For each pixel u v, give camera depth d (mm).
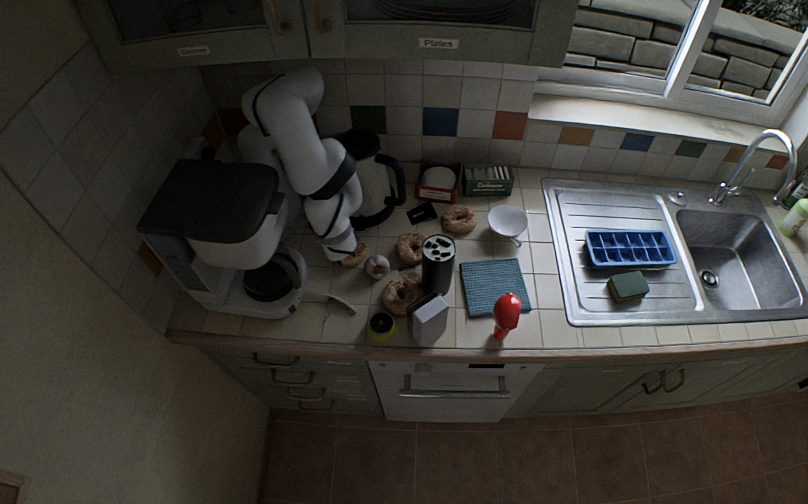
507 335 887
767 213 1187
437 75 995
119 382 690
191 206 680
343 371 1106
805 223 1178
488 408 1350
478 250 1049
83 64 544
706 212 1180
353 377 1143
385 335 872
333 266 1004
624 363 1043
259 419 1444
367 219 1068
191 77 911
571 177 1230
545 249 1059
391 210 1095
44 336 502
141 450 734
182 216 667
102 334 650
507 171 1181
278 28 536
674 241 1100
